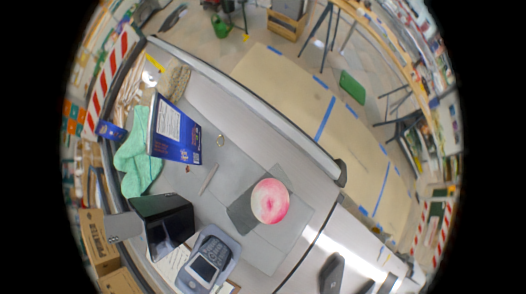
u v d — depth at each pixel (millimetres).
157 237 140
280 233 262
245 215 270
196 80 323
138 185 250
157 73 343
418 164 851
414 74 378
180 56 319
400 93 1205
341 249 246
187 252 254
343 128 1155
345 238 250
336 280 209
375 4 1118
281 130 272
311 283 237
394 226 945
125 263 210
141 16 1417
